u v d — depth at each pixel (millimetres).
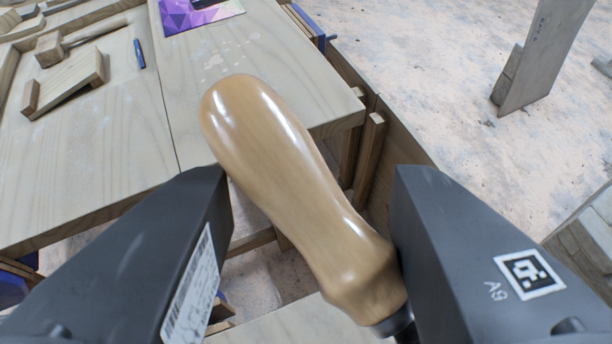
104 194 481
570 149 1577
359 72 1007
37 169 511
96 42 833
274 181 94
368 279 87
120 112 588
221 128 97
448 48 2080
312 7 2373
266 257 1281
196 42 712
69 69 705
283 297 1188
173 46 708
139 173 505
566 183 1446
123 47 801
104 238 71
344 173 1332
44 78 712
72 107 605
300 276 1236
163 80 637
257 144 94
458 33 2201
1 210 459
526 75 1508
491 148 1581
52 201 472
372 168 1121
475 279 60
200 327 72
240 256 1283
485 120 1695
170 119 572
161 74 649
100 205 469
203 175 99
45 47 746
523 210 1369
